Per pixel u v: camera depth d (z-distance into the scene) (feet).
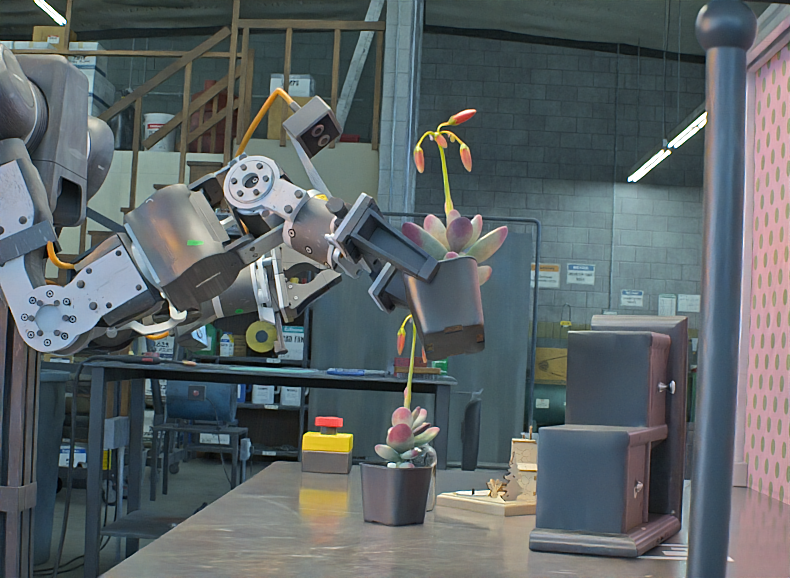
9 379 4.167
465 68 53.154
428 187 53.023
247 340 33.263
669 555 3.920
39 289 3.603
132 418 18.047
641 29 50.338
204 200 3.762
